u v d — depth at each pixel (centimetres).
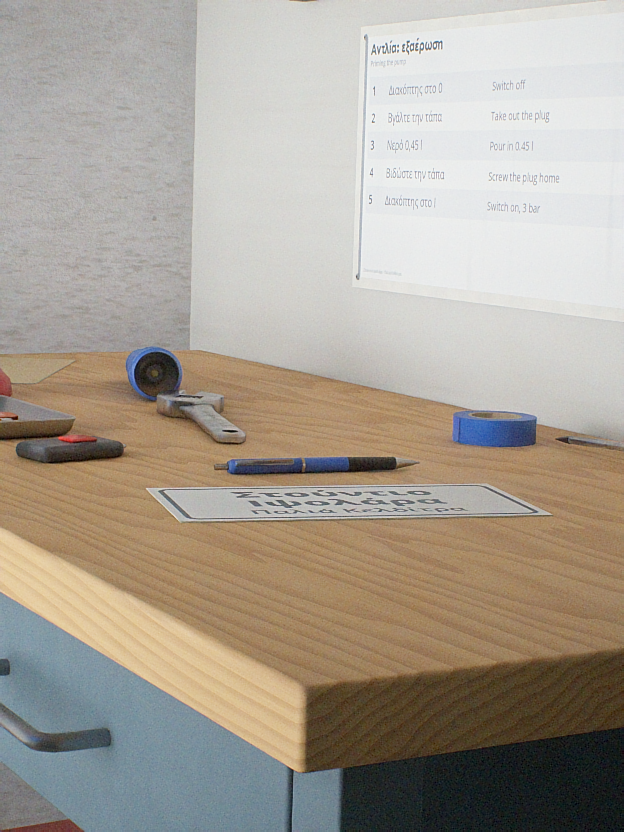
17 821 205.7
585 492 117.3
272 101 189.2
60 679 102.4
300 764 71.0
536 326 151.1
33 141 196.5
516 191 152.1
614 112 140.7
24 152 196.1
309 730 70.9
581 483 120.8
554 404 149.3
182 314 207.4
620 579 91.7
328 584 88.5
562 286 147.1
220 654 76.5
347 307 177.5
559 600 86.6
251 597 85.3
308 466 121.3
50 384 167.1
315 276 182.7
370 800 75.1
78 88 198.1
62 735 95.4
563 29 145.8
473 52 156.7
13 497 109.3
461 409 158.0
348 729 71.7
